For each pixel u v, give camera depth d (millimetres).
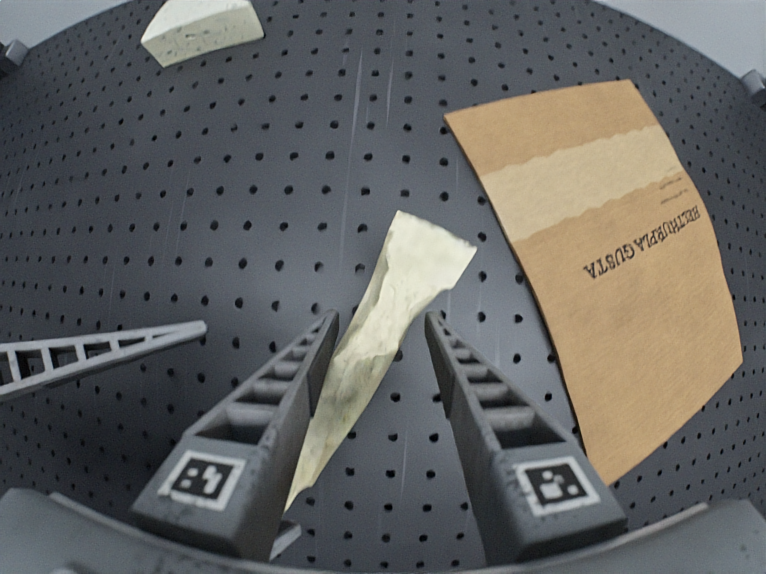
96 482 190
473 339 209
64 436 194
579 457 53
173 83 229
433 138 224
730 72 255
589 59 239
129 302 208
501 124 221
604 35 245
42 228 213
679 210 214
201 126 223
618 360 204
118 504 189
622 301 205
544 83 232
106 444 195
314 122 224
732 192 229
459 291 212
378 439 202
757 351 211
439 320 143
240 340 207
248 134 222
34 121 227
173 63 231
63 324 204
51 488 186
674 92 240
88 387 200
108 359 88
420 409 204
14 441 189
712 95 245
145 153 221
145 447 196
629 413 200
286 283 211
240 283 211
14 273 208
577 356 202
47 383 70
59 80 233
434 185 220
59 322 204
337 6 239
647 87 238
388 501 197
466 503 203
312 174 219
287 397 77
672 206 214
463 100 228
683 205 214
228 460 53
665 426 199
